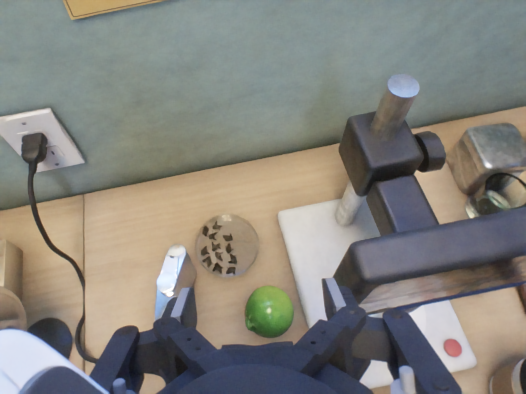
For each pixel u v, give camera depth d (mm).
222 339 523
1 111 477
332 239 552
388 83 340
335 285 231
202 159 637
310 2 422
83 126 524
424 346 167
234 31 437
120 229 615
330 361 182
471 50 529
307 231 561
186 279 519
